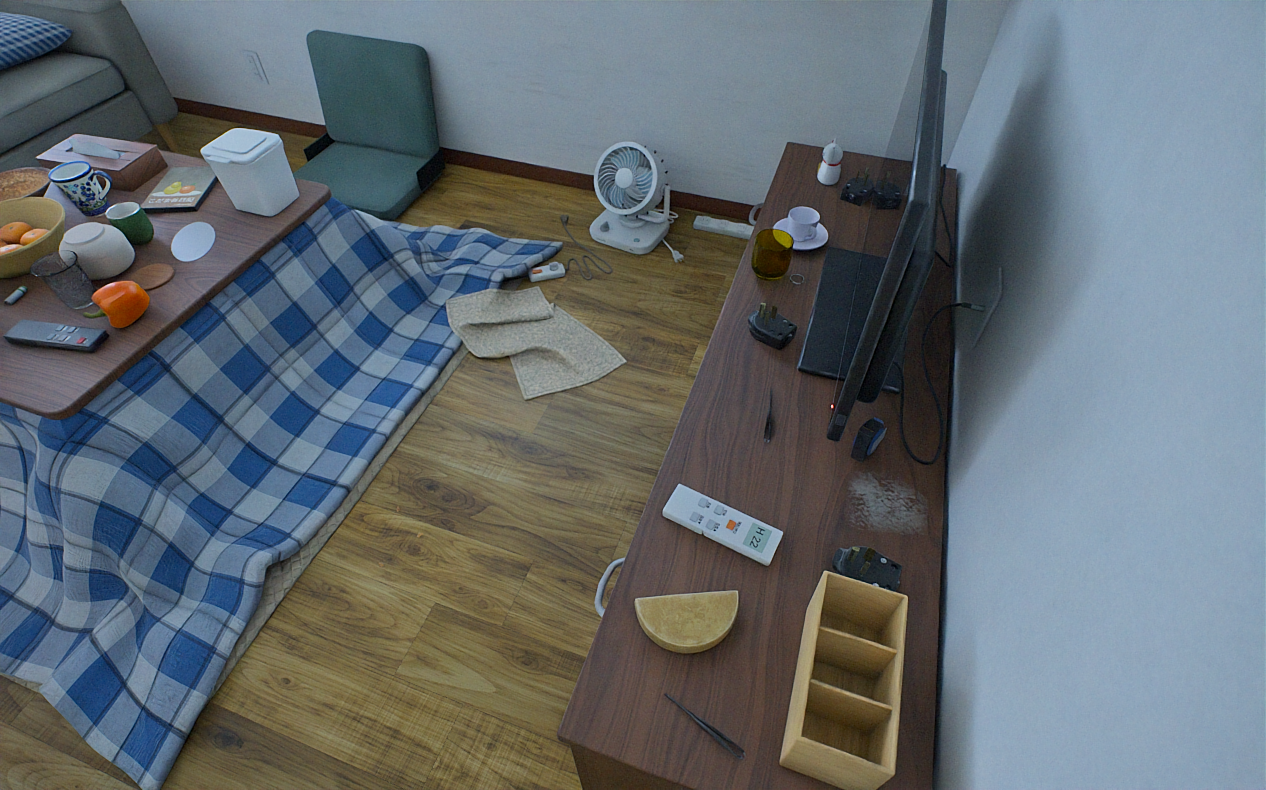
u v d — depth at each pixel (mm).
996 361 949
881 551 943
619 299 1957
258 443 1505
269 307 1538
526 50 2069
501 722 1181
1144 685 442
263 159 1492
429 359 1749
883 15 1674
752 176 2111
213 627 1242
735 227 2159
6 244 1447
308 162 2368
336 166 2316
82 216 1582
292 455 1530
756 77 1889
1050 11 1158
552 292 1980
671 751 773
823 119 1908
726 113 1993
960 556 887
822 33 1751
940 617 905
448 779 1121
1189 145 565
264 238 1516
